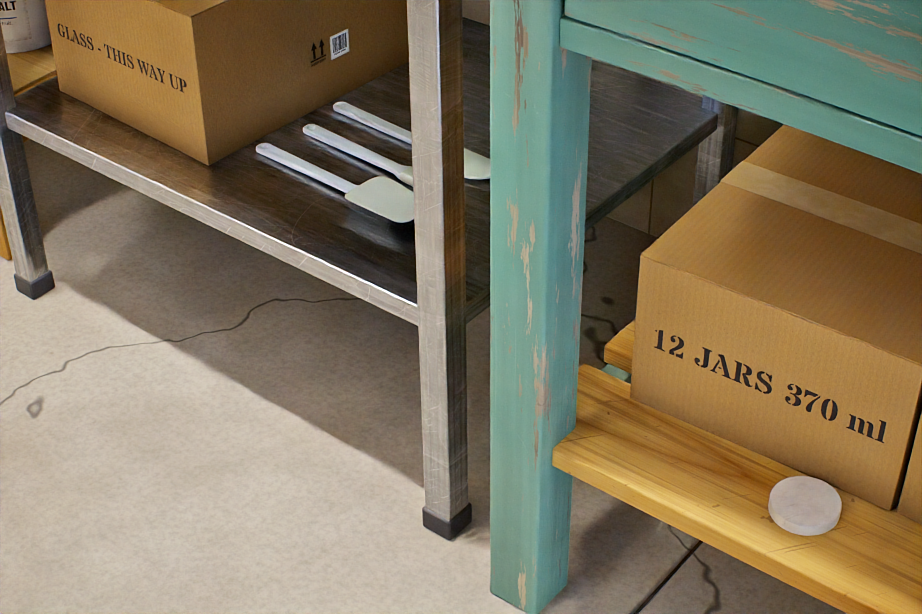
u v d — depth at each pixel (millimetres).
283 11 1645
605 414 1397
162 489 1639
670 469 1334
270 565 1544
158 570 1538
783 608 1484
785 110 997
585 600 1500
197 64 1576
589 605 1494
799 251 1316
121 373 1808
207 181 1628
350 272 1482
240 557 1554
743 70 1003
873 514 1281
